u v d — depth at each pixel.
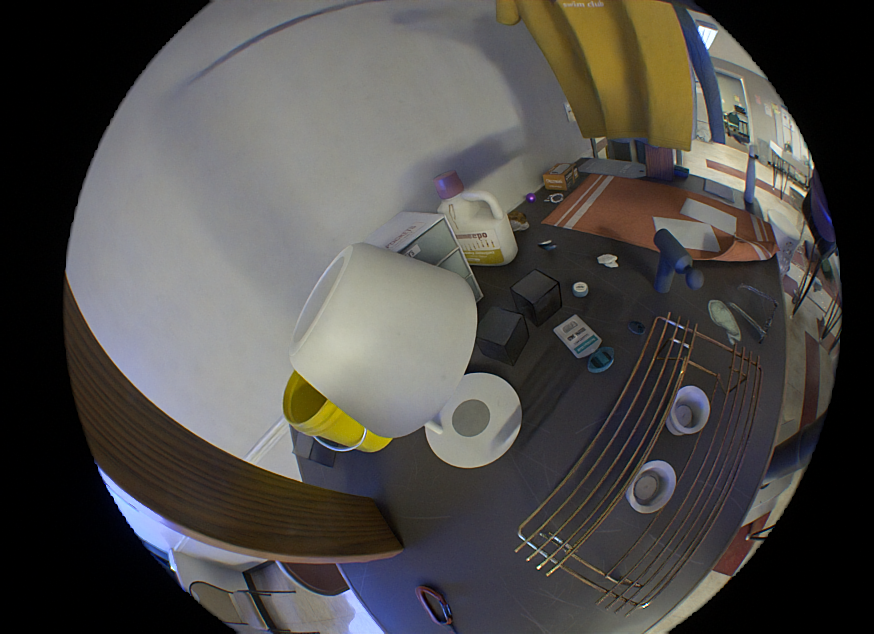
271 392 0.604
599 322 0.447
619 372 0.362
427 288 0.194
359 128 0.501
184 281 0.348
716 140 0.251
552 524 0.243
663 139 0.295
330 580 0.333
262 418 0.600
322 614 0.436
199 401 0.431
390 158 0.590
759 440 0.104
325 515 0.231
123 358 0.192
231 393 0.510
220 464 0.147
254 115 0.316
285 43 0.237
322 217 0.548
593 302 0.485
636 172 0.771
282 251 0.514
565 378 0.406
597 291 0.498
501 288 0.637
